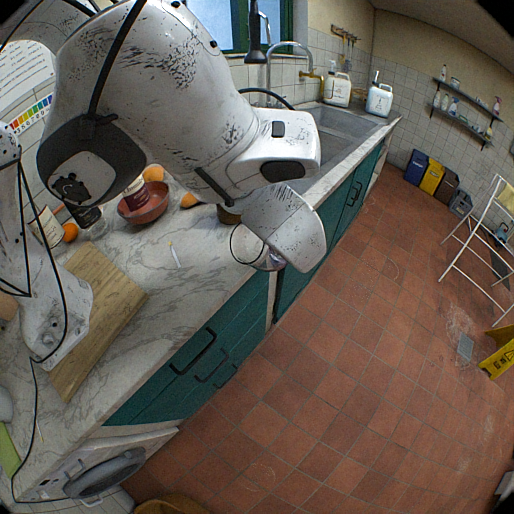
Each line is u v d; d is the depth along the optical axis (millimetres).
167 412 573
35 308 230
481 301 1185
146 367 303
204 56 77
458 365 935
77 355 289
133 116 89
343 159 672
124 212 494
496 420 515
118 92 72
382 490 566
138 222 465
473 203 1791
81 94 66
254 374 1091
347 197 987
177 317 356
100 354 304
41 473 117
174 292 386
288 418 936
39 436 178
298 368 1099
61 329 278
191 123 106
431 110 1528
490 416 574
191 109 97
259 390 1037
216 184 154
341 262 1508
